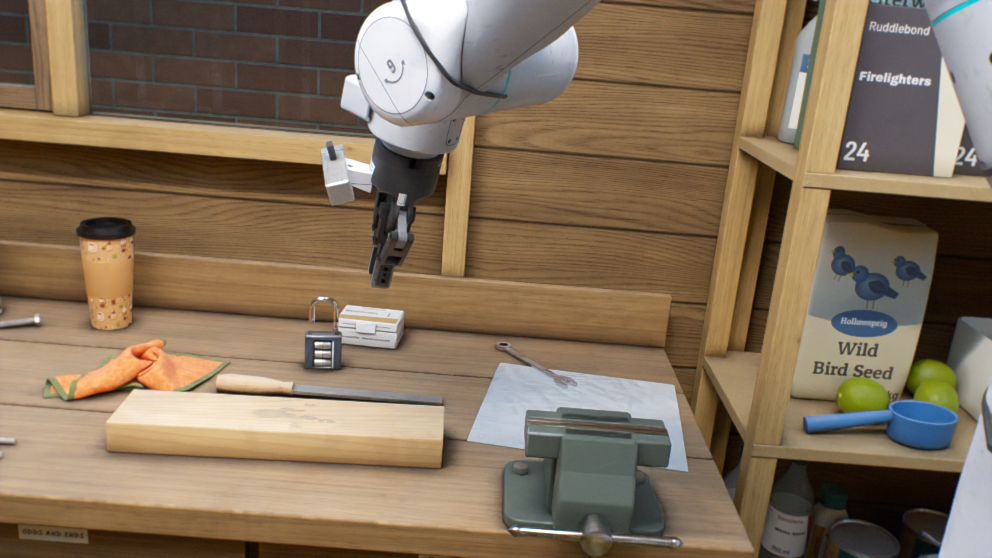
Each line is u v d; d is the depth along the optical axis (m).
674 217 1.425
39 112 1.371
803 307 1.075
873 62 1.028
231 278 1.410
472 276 1.460
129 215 1.436
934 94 1.039
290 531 0.901
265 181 1.415
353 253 1.450
